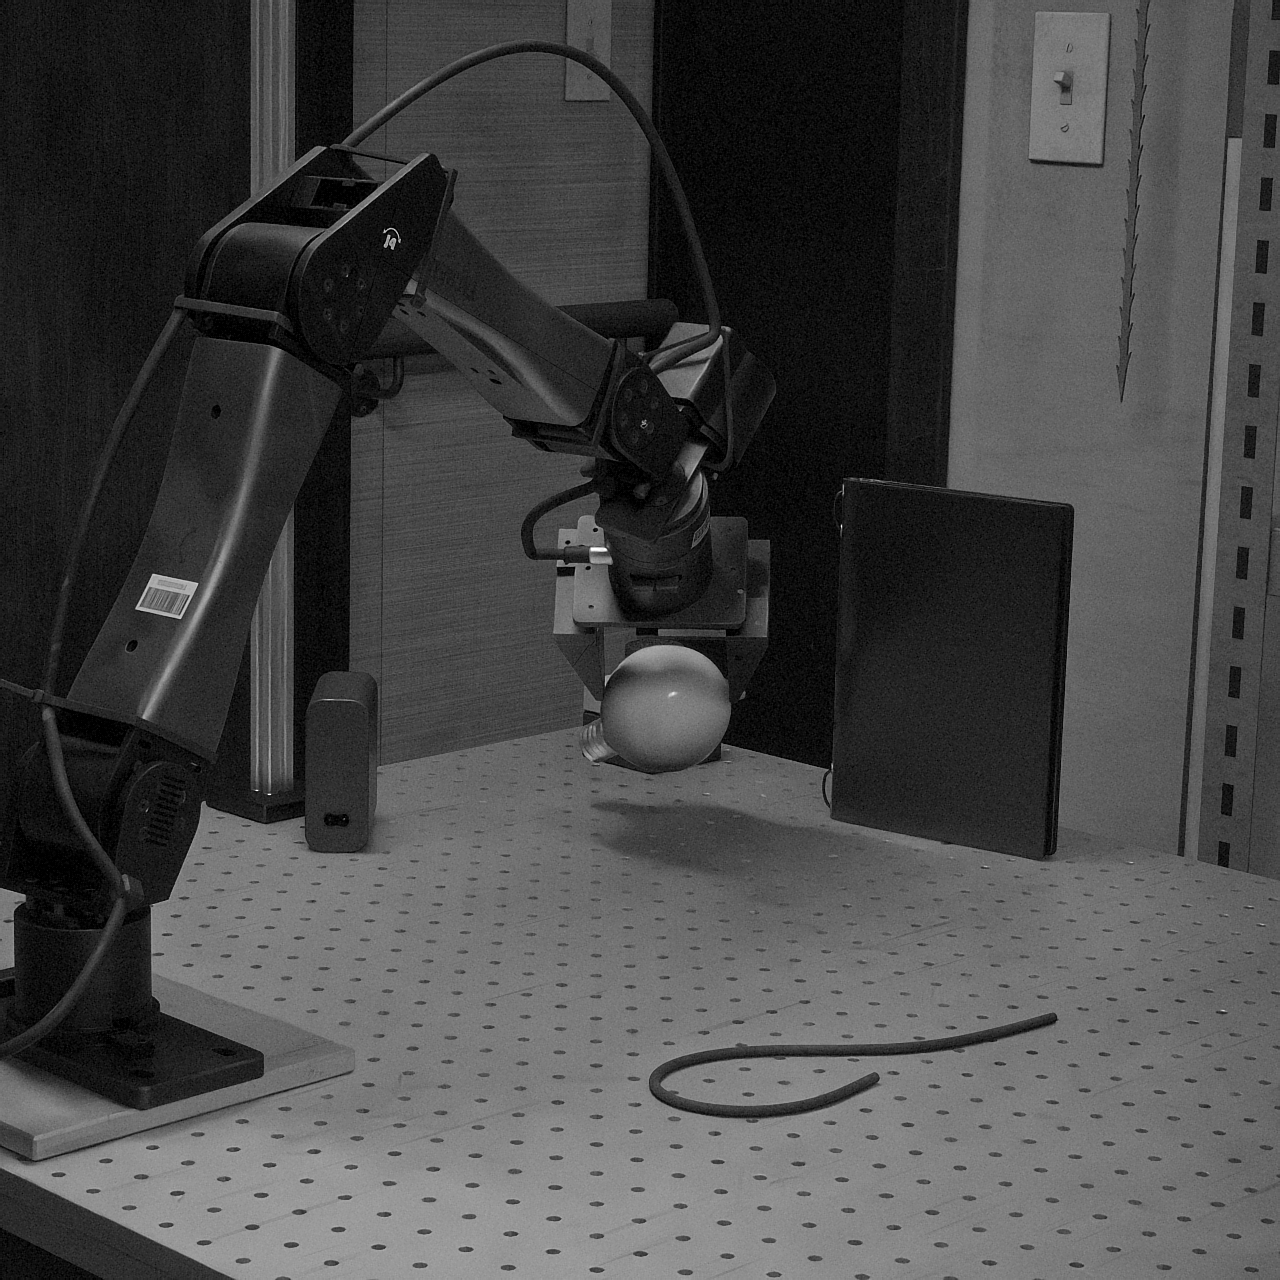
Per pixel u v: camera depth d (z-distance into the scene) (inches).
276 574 77.21
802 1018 63.54
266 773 78.15
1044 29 96.30
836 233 180.18
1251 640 77.99
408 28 133.51
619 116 143.36
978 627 75.67
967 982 66.15
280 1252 51.12
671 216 145.99
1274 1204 54.26
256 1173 54.50
